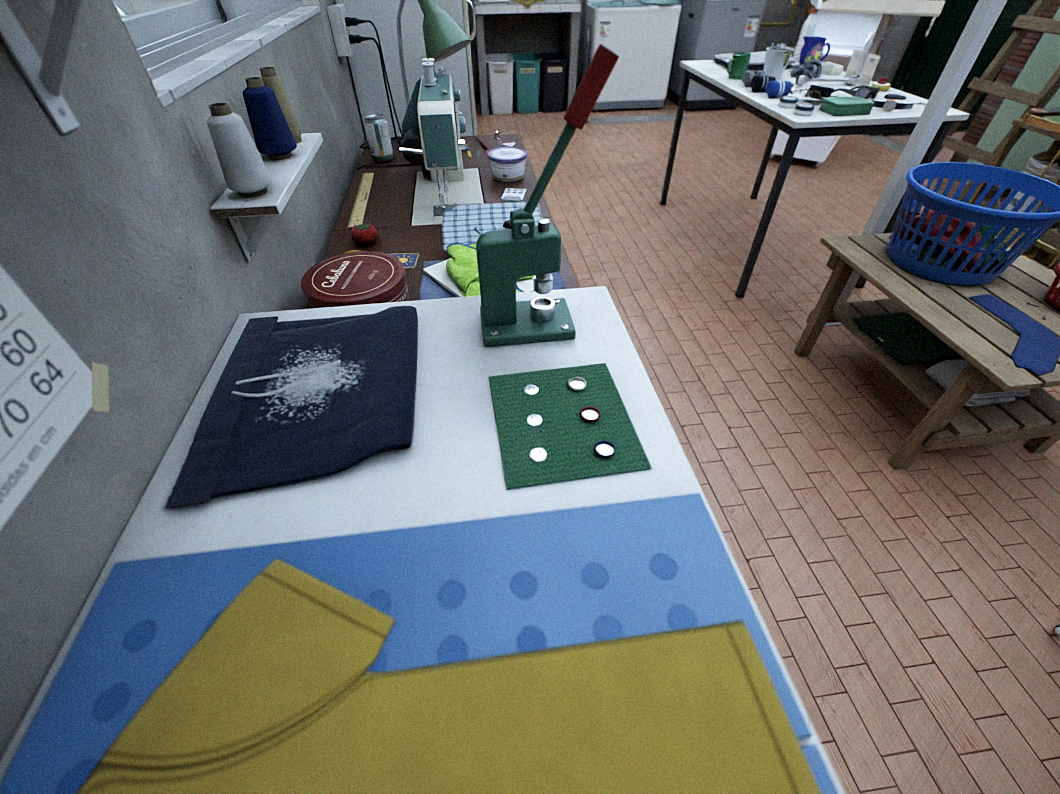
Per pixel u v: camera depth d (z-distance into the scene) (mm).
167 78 632
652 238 2741
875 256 1631
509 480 475
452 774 303
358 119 1673
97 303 443
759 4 4155
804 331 1911
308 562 411
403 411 524
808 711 1070
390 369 577
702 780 300
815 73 2261
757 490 1496
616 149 3885
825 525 1406
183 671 347
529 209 548
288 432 514
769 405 1765
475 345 637
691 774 302
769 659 353
